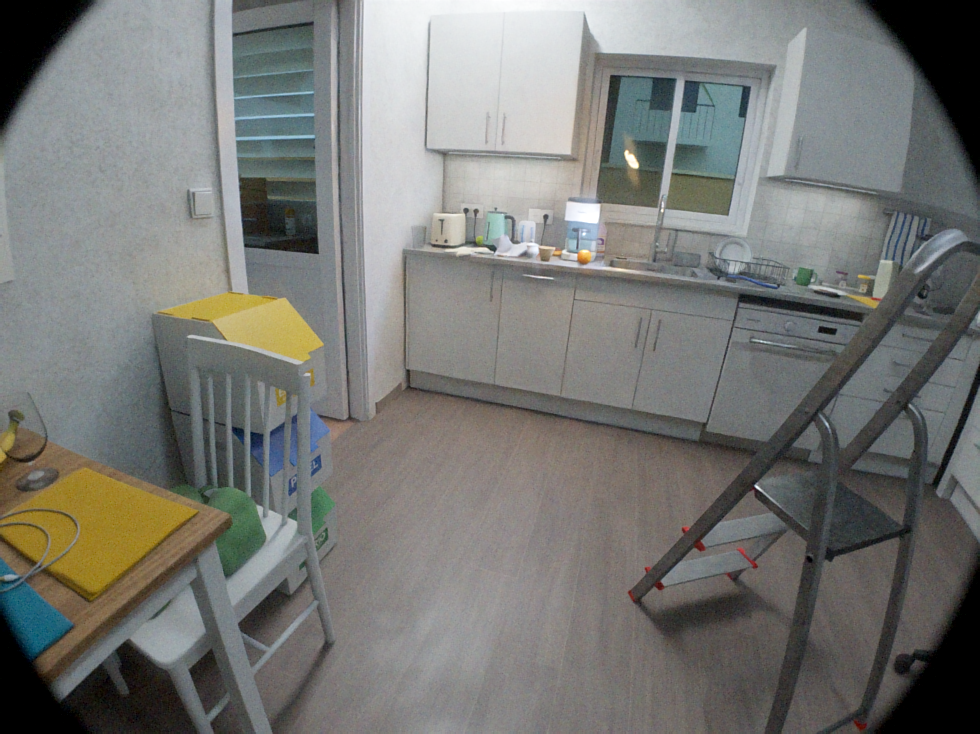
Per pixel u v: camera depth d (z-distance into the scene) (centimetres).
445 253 253.6
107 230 105.1
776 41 219.7
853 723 105.8
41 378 95.1
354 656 127.2
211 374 113.4
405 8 216.1
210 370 113.0
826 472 87.1
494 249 271.9
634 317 238.8
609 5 238.5
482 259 248.4
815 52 191.7
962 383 197.0
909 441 214.9
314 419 149.9
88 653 52.1
